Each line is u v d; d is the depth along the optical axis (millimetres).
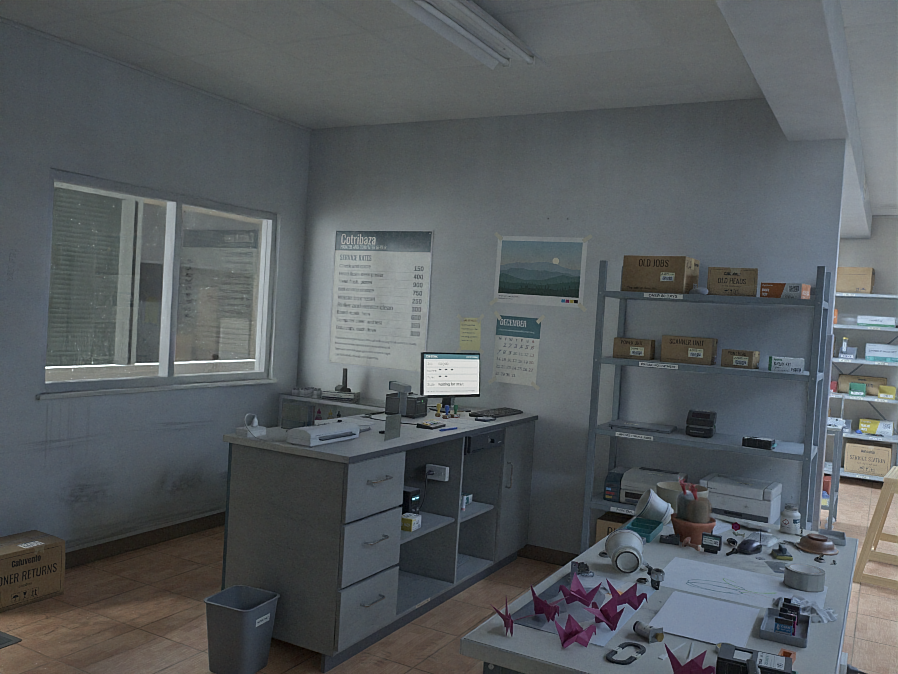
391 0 2973
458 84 4427
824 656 1753
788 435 4262
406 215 5410
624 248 4691
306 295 5817
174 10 3545
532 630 1798
